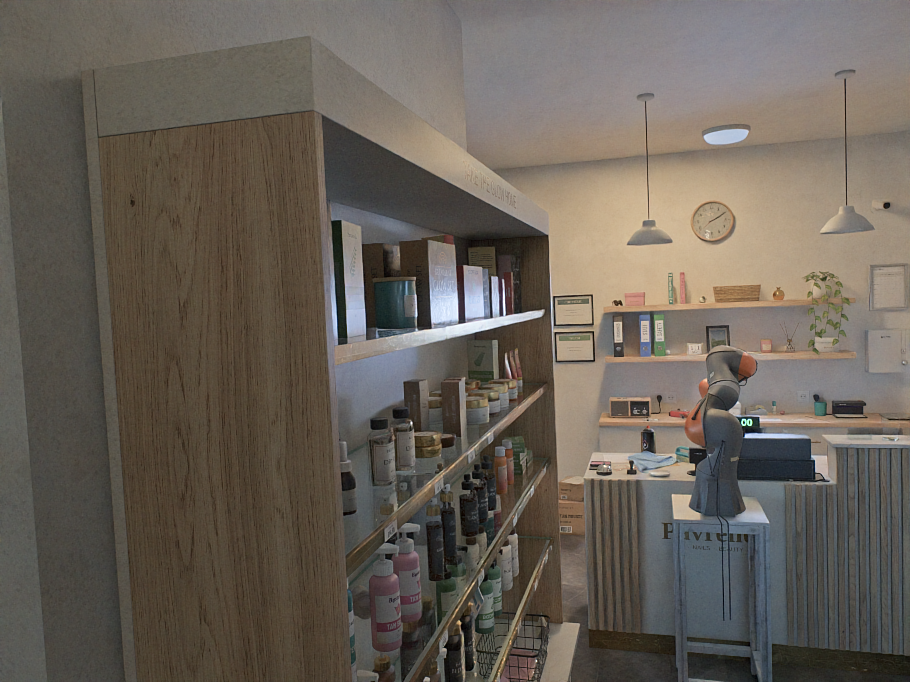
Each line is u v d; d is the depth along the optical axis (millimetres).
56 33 817
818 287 4892
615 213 5473
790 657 3428
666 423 5076
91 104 833
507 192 1774
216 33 1122
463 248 2446
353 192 1330
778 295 5023
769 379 5256
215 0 1122
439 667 2054
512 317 1911
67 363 819
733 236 5257
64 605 806
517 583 2587
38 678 784
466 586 1447
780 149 5133
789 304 4948
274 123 772
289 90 764
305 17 1418
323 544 790
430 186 1299
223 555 826
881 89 3812
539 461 2534
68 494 816
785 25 2807
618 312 5516
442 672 2081
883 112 4337
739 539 3457
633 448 5170
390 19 1892
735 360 3337
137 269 831
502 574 2086
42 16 798
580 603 4219
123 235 833
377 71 1790
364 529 1558
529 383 2524
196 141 799
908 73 3537
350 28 1633
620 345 5281
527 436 2540
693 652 3550
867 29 2892
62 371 812
